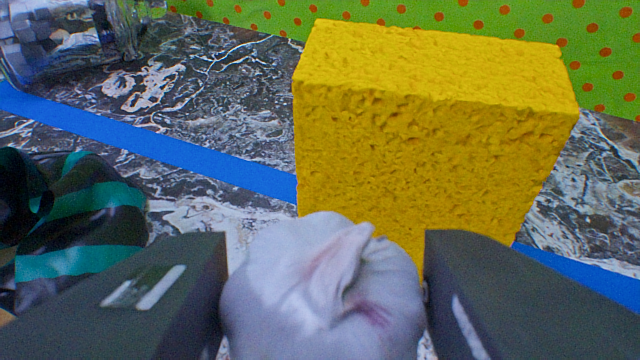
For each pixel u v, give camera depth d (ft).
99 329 0.244
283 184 1.410
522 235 1.289
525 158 0.748
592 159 1.508
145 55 1.903
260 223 1.306
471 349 0.265
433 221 0.907
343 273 0.299
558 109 0.677
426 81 0.721
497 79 0.728
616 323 0.244
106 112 1.641
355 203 0.910
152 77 1.794
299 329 0.306
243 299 0.329
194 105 1.674
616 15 1.442
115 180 1.136
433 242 0.359
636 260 1.234
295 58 1.899
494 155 0.756
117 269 0.318
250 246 0.372
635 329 0.238
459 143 0.753
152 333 0.239
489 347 0.235
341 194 0.900
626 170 1.475
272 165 1.466
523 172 0.771
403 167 0.814
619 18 1.445
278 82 1.780
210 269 0.336
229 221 1.309
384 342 0.318
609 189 1.415
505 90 0.708
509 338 0.232
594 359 0.214
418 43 0.806
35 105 1.664
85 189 1.032
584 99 1.676
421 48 0.789
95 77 1.790
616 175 1.458
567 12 1.495
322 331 0.303
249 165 1.464
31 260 0.972
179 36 2.011
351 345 0.308
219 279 0.364
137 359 0.218
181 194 1.377
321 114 0.760
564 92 0.710
